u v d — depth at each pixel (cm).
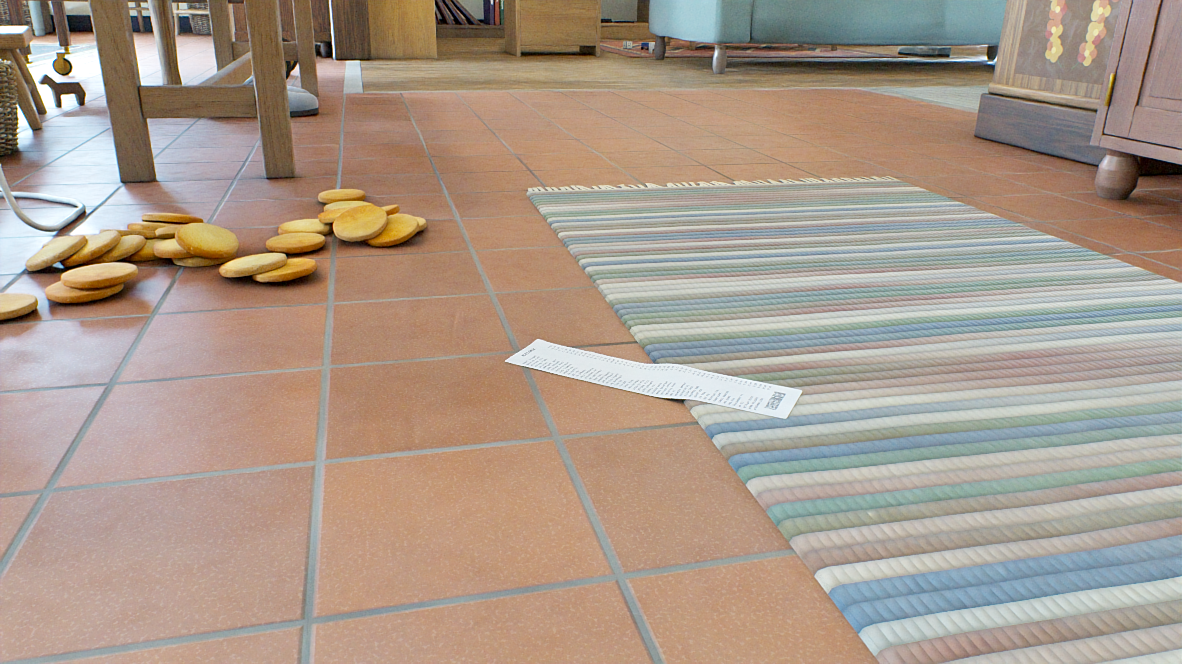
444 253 106.8
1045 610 45.7
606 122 215.7
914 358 77.2
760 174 157.1
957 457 60.7
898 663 41.9
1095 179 145.0
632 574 48.7
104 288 88.9
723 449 61.7
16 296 86.3
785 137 198.3
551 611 45.7
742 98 270.3
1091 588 47.5
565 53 448.9
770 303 90.2
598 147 181.1
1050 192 147.0
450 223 120.5
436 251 107.6
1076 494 56.4
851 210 129.9
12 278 94.9
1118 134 138.4
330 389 70.3
